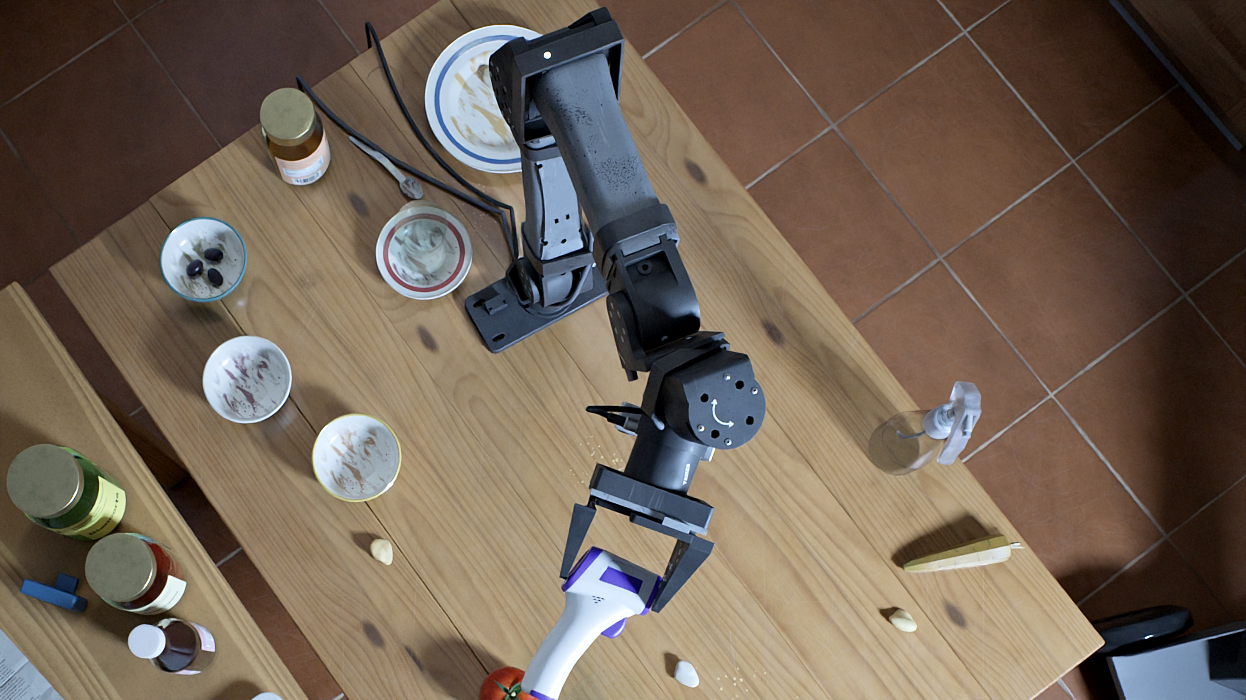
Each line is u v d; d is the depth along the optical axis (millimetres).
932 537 1283
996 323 2080
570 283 1187
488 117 1347
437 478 1295
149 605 1178
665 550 1283
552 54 876
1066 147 2124
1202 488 2038
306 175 1313
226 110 2144
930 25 2158
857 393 1306
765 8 2165
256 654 1250
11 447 1282
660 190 1339
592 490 899
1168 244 2098
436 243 1327
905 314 2083
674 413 849
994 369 2069
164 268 1296
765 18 2162
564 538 1285
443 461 1298
